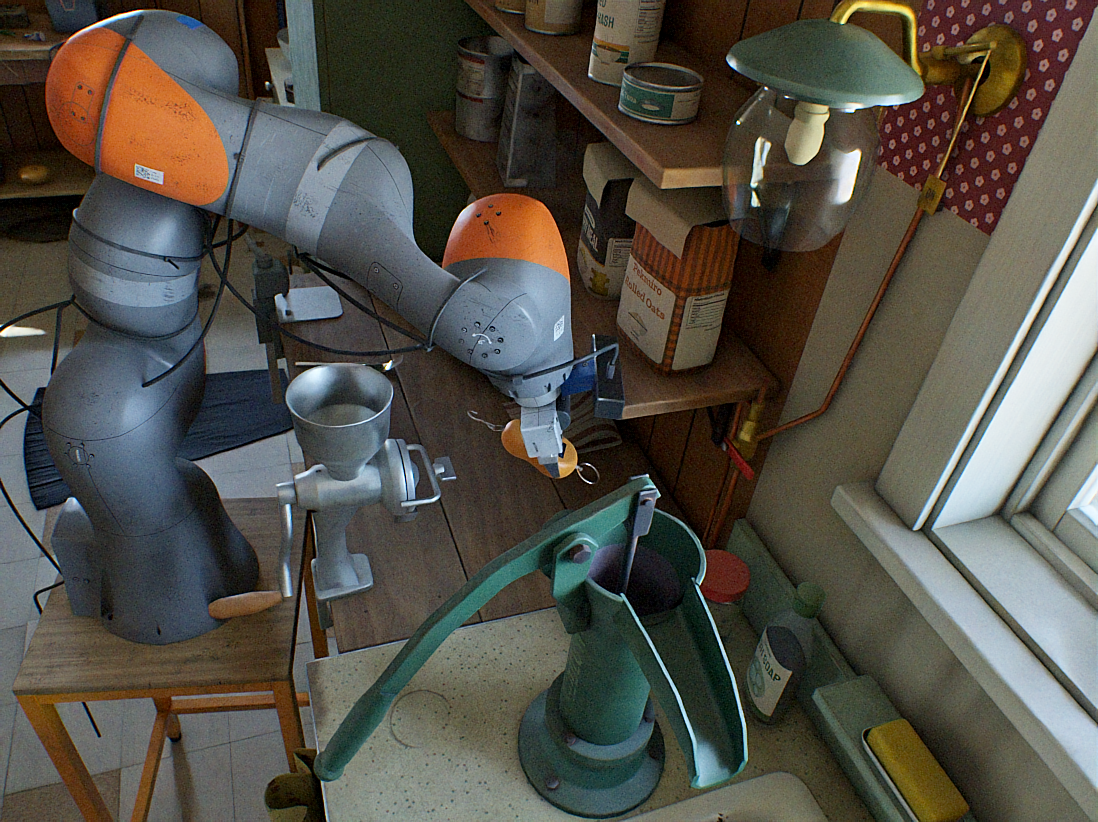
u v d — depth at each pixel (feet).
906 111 2.497
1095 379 2.333
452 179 5.797
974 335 2.316
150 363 3.308
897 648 2.874
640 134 2.708
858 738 2.756
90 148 2.376
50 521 7.573
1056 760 2.110
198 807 5.690
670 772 3.074
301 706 5.953
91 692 3.754
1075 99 1.936
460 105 4.988
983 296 2.268
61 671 3.755
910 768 2.557
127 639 3.903
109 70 2.312
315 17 4.871
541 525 4.102
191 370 3.450
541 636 3.502
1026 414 2.400
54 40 10.041
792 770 3.122
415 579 3.765
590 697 2.699
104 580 3.864
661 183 2.516
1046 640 2.324
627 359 3.316
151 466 3.341
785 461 3.363
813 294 3.044
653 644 2.359
